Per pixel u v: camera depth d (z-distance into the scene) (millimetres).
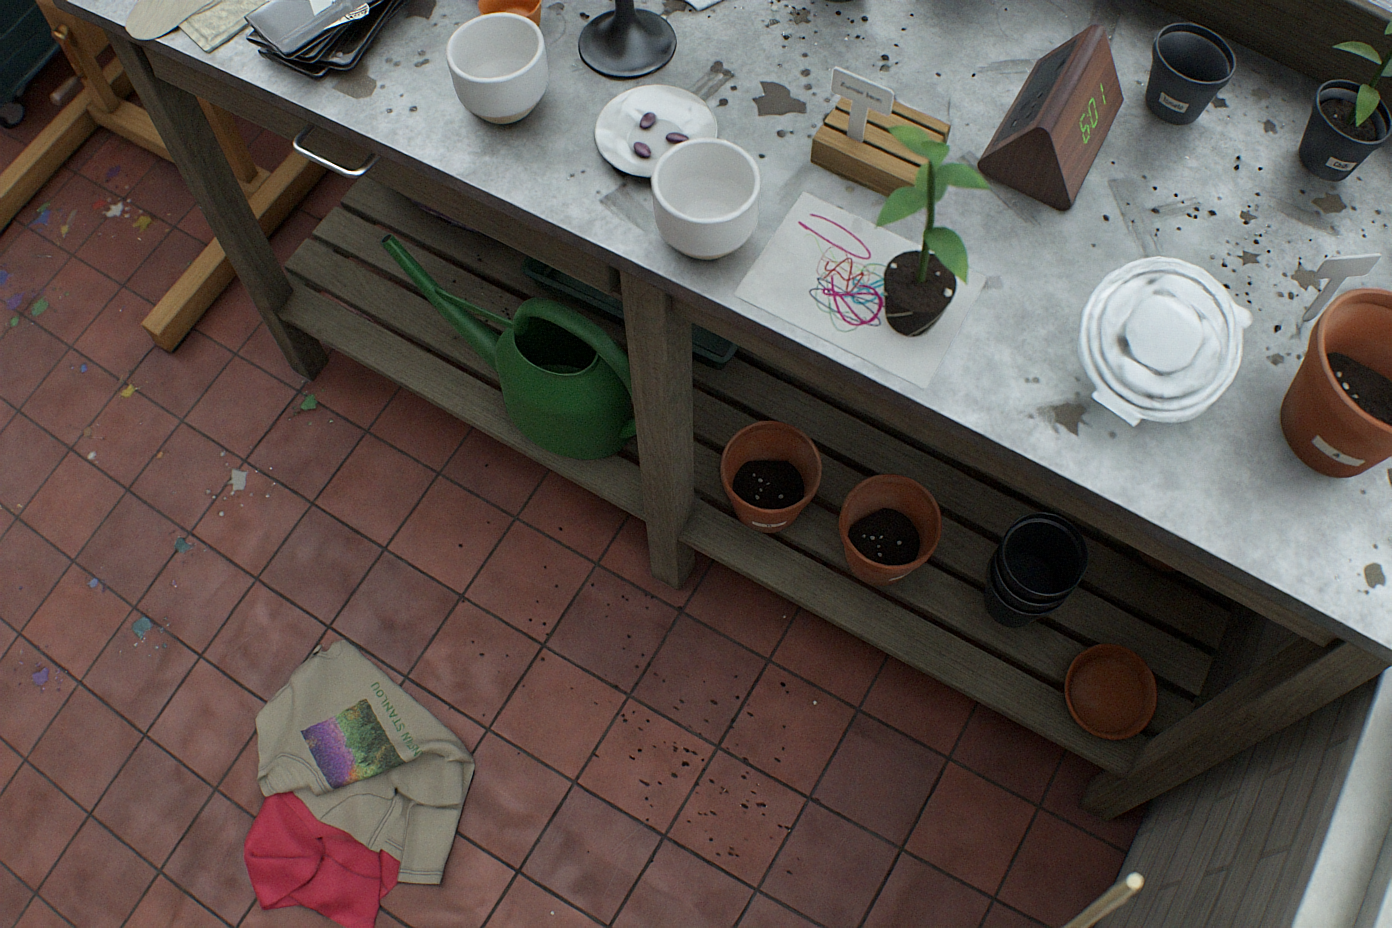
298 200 2150
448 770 1669
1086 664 1531
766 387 1732
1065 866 1625
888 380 955
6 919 1594
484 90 1016
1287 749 1213
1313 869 913
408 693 1757
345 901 1600
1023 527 1467
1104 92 1031
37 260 2134
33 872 1628
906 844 1647
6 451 1950
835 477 1667
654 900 1620
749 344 1108
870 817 1666
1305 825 1052
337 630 1802
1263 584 877
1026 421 936
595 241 1019
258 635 1799
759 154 1060
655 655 1780
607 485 1667
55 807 1674
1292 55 1097
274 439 1951
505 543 1863
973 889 1615
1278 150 1063
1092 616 1568
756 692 1752
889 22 1134
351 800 1659
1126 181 1044
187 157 1464
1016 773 1688
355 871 1619
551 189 1046
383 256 1848
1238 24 1107
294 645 1792
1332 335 890
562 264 1164
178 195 2191
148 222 2163
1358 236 1018
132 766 1705
